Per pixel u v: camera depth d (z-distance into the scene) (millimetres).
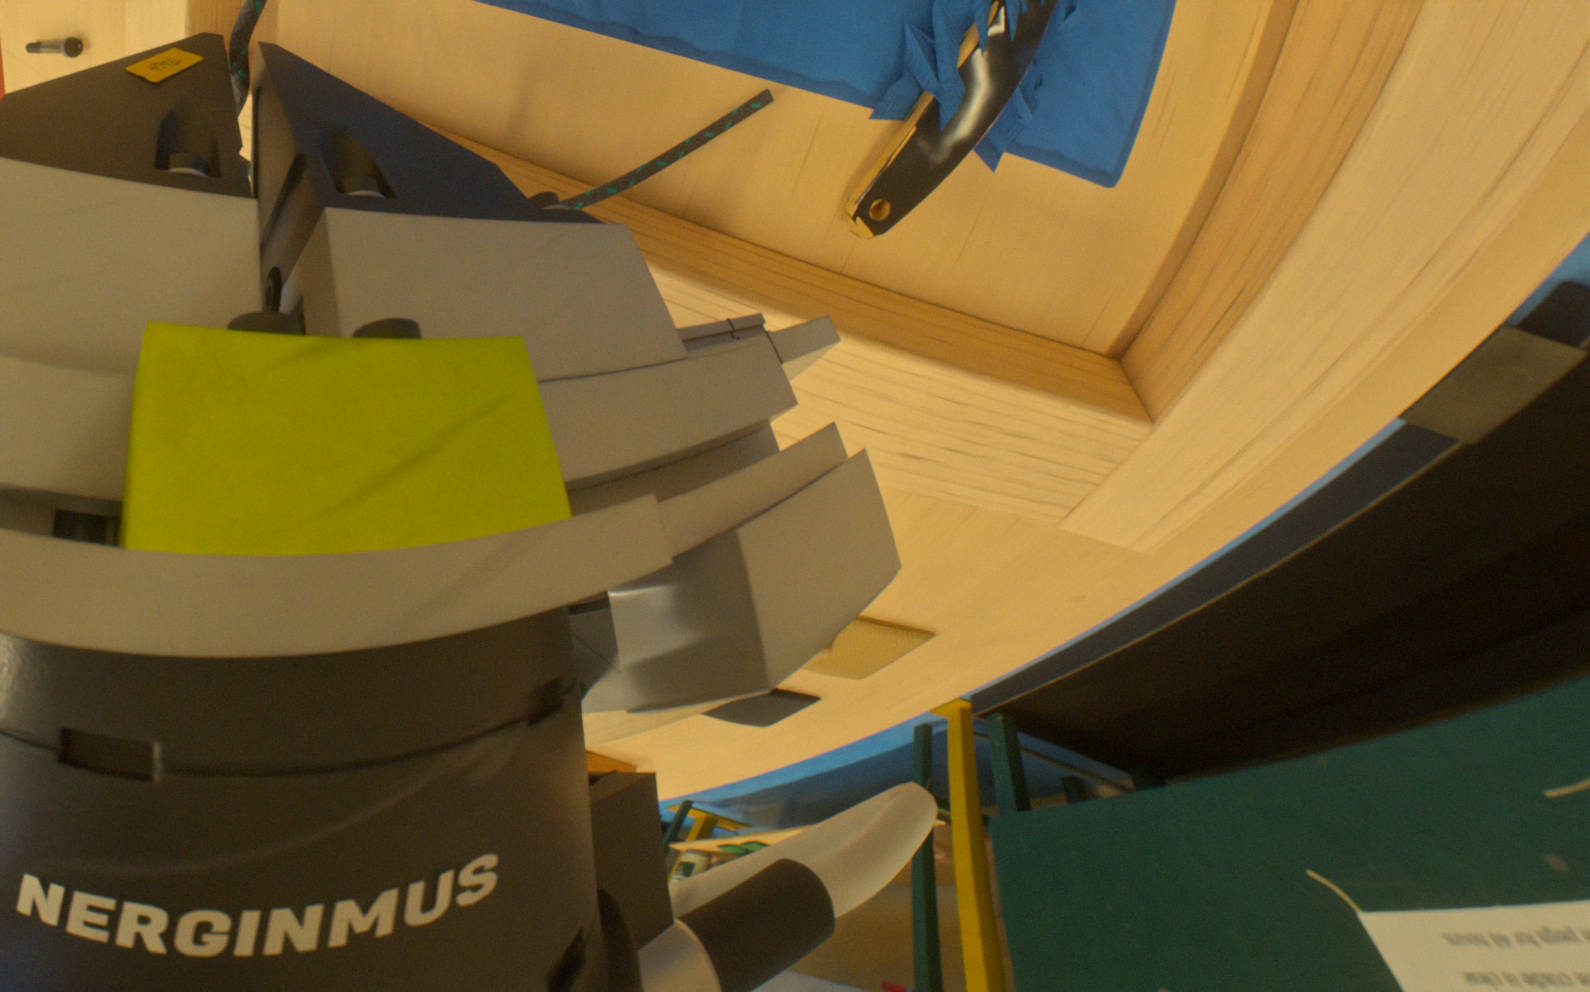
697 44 131
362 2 211
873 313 84
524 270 57
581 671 130
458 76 188
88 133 69
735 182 127
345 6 217
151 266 51
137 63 96
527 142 173
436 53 193
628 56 147
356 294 52
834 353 83
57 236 51
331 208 60
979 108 68
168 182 62
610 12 147
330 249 56
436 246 58
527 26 168
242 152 226
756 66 119
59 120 71
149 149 69
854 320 85
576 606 142
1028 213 55
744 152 125
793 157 114
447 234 60
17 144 63
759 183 122
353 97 101
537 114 170
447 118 193
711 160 132
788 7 112
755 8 118
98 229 53
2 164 56
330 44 225
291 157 79
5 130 65
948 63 75
